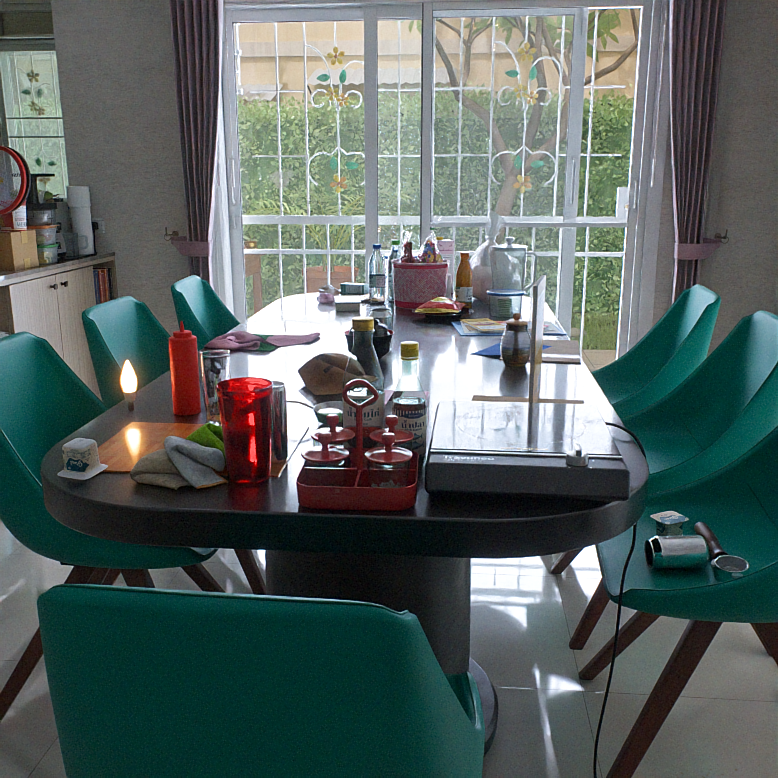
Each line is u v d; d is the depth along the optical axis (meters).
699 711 1.950
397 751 0.784
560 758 1.793
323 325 2.710
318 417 1.437
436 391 1.874
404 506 1.199
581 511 1.203
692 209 3.626
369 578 1.612
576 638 2.206
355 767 0.783
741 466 1.893
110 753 0.815
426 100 3.833
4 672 2.109
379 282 3.119
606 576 1.663
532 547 1.188
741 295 3.908
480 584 2.558
